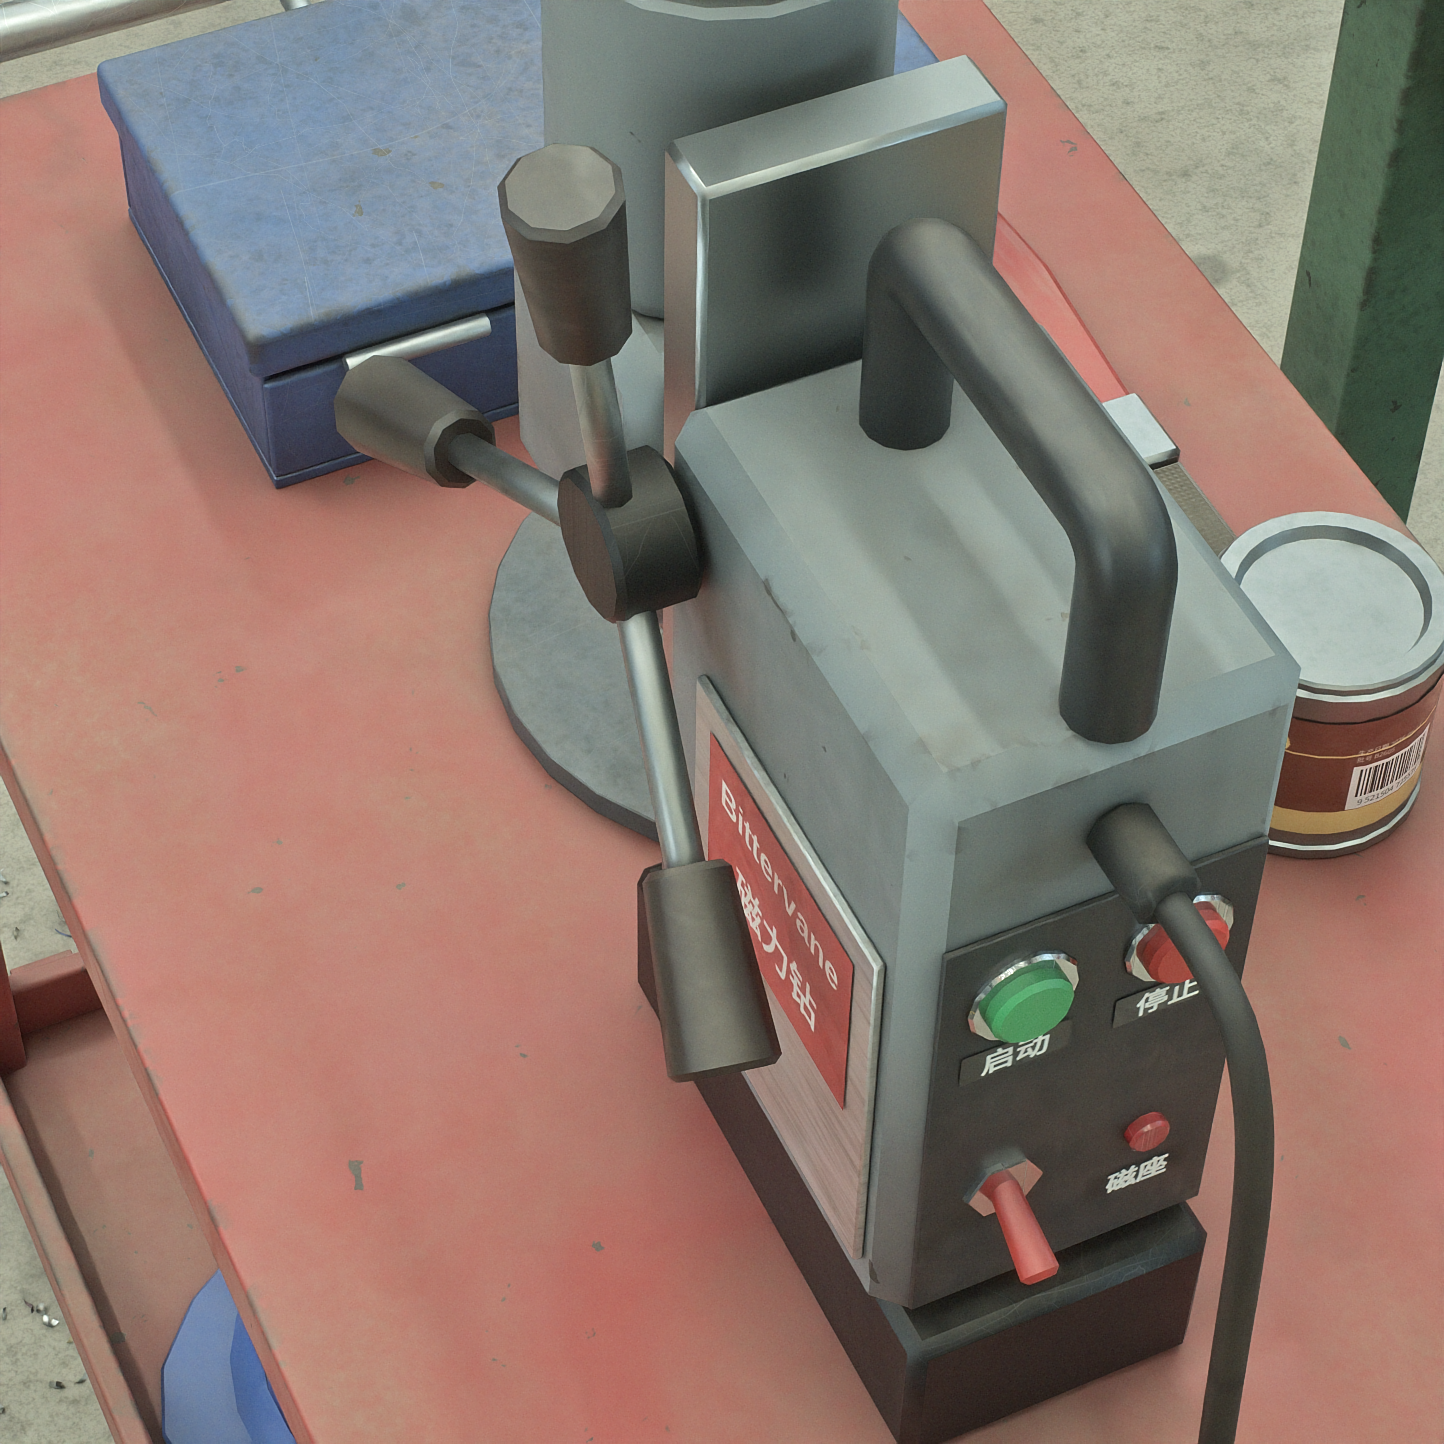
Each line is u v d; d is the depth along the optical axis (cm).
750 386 90.0
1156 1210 98.2
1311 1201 106.4
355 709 118.0
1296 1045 110.0
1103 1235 99.0
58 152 135.3
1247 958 112.1
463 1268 104.5
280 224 122.5
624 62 87.8
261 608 120.8
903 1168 92.0
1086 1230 97.3
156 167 124.4
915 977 86.1
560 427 99.4
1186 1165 97.2
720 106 87.9
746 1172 106.1
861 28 88.1
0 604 120.7
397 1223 105.5
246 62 127.9
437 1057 109.2
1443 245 153.4
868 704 83.2
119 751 116.7
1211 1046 93.2
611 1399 101.8
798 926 90.9
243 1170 106.6
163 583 121.4
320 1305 103.7
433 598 121.2
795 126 86.2
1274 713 83.9
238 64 127.8
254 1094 108.3
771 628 86.6
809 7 86.3
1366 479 125.4
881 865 84.7
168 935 112.0
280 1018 110.1
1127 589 78.3
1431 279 154.7
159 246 129.5
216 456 125.3
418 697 118.4
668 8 86.1
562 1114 108.0
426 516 123.6
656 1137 107.5
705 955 88.1
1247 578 112.1
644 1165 106.9
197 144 125.0
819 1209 100.3
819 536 85.9
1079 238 133.1
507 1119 107.8
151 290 130.6
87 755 116.6
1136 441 124.3
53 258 131.6
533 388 100.7
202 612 120.6
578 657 118.2
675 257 87.7
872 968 86.7
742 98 87.8
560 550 121.3
